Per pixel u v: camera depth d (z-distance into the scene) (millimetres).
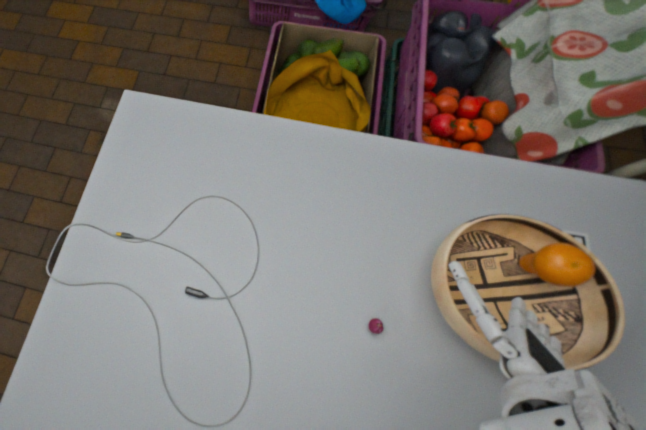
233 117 936
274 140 905
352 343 728
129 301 784
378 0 1793
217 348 740
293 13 1978
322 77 1312
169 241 827
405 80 1296
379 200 833
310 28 1490
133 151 917
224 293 773
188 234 831
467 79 1216
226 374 721
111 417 706
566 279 634
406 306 747
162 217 849
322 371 713
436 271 688
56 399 723
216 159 896
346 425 679
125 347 751
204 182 875
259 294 773
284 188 857
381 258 785
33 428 707
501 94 1168
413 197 831
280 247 807
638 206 795
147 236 835
